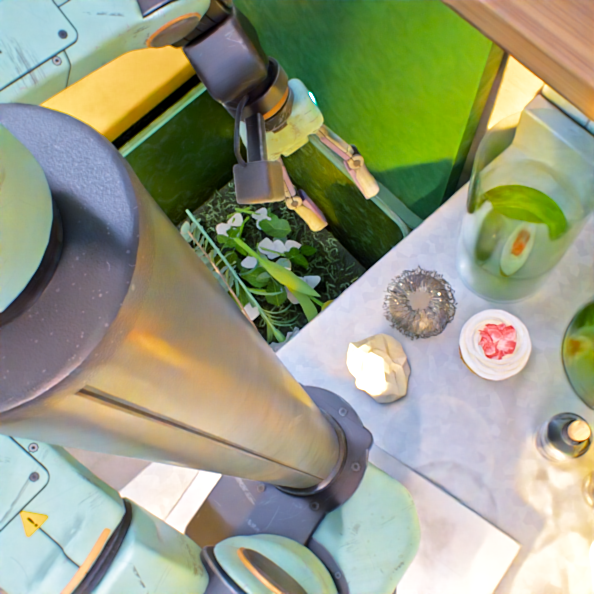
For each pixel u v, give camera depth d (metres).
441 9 0.672
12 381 0.096
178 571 0.310
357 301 0.706
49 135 0.107
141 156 1.140
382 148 0.955
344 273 1.239
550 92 0.657
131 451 0.151
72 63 0.311
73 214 0.102
